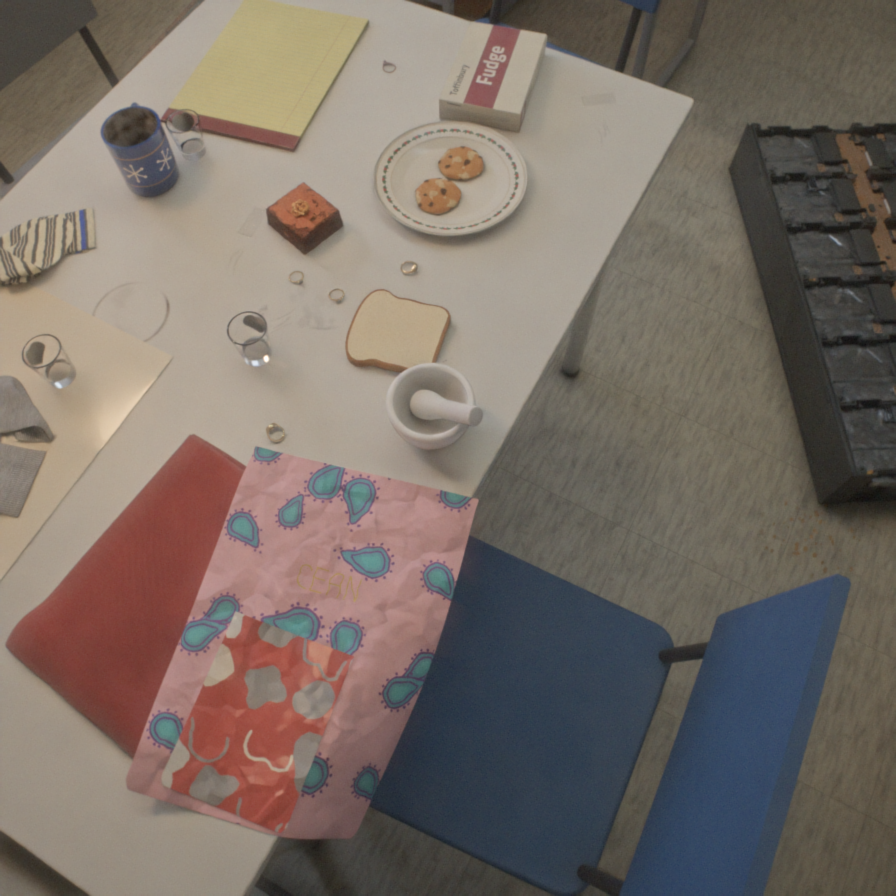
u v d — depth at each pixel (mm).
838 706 1471
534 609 1107
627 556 1609
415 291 999
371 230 1044
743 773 712
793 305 1727
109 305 1000
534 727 1038
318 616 819
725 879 652
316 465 896
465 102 1096
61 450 910
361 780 793
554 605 1109
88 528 869
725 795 723
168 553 849
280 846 1060
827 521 1632
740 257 1932
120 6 2406
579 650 1081
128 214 1066
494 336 968
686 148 2094
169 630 813
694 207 2004
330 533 855
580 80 1163
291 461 898
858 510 1641
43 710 784
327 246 1033
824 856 1359
